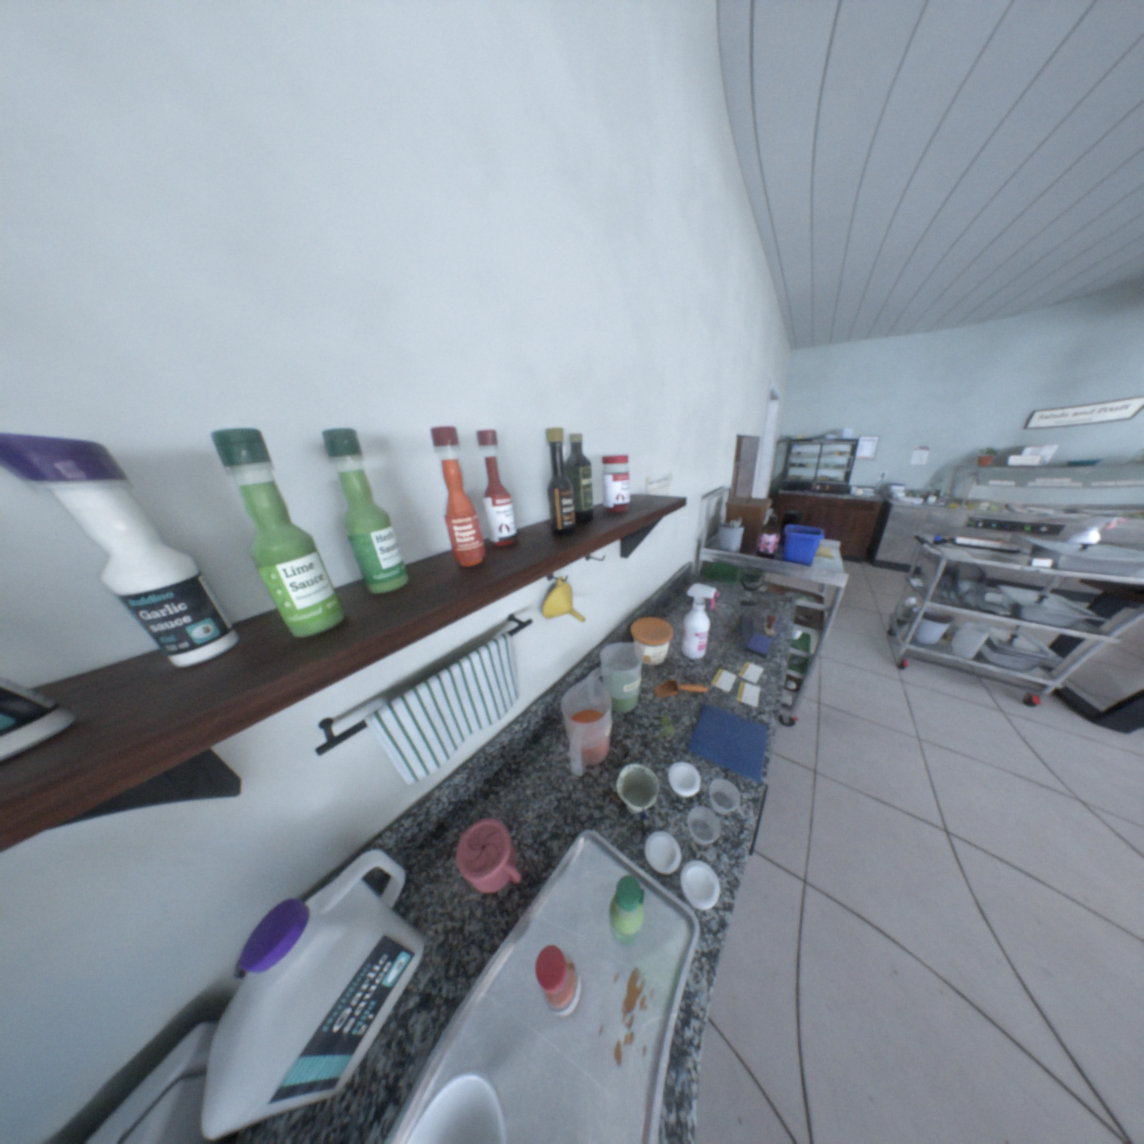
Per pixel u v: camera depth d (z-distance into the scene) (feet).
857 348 10.141
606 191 1.651
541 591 2.011
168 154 0.569
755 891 2.891
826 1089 1.866
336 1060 0.756
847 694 5.377
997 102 3.006
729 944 2.511
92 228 0.528
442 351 1.169
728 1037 2.023
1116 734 3.975
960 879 2.698
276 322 0.749
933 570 5.072
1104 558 3.625
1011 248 4.949
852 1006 2.108
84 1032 0.752
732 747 1.898
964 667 5.526
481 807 1.660
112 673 0.593
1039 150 3.514
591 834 1.462
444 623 0.885
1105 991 2.242
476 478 1.442
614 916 0.991
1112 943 2.421
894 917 2.511
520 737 2.015
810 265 5.646
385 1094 0.796
